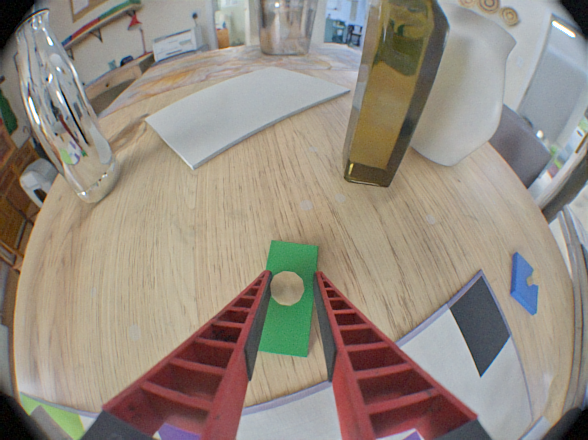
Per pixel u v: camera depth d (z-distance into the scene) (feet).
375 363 0.167
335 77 1.200
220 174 0.615
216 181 0.598
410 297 0.423
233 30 12.718
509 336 0.320
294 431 0.254
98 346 0.291
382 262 0.473
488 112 0.412
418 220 0.547
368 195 0.589
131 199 0.552
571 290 0.347
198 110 0.831
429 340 0.354
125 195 0.561
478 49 0.302
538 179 5.679
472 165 0.751
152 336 0.342
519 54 2.179
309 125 0.787
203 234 0.496
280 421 0.266
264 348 0.335
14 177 1.559
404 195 0.599
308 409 0.283
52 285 0.337
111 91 4.414
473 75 0.365
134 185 0.587
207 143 0.674
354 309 0.244
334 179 0.618
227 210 0.540
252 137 0.728
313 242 0.498
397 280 0.447
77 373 0.221
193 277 0.432
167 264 0.444
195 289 0.417
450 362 0.316
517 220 0.580
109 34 2.682
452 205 0.591
